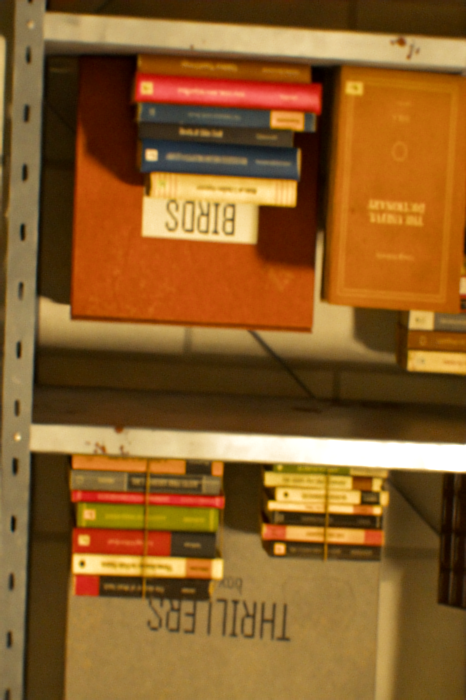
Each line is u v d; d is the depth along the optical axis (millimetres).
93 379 3070
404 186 2720
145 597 2757
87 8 3033
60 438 2618
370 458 2653
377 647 3134
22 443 2610
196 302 2893
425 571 3132
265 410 2883
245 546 2913
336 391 3103
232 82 2714
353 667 2935
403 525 3124
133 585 2756
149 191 2749
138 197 2877
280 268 2900
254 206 2891
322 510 2770
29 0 3007
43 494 3075
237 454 2638
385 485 3117
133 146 2871
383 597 3129
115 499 2745
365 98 2700
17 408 2740
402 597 3132
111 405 2834
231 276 2895
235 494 2908
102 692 2913
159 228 2881
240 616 2919
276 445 2642
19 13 2575
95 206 2872
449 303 2745
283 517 2766
